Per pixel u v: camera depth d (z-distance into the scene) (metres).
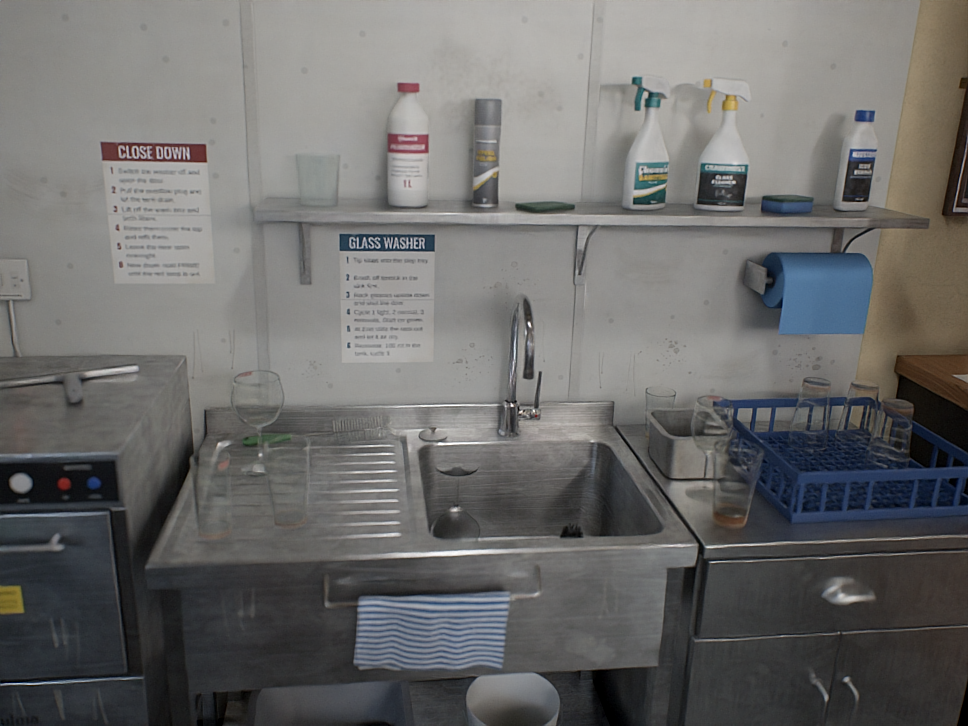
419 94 1.786
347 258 1.868
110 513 1.390
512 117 1.825
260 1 1.695
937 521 1.638
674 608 1.587
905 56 1.892
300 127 1.777
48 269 1.799
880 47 1.879
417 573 1.470
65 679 1.468
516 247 1.913
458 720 2.068
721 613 1.588
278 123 1.769
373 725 2.027
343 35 1.733
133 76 1.707
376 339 1.932
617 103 1.844
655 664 1.601
